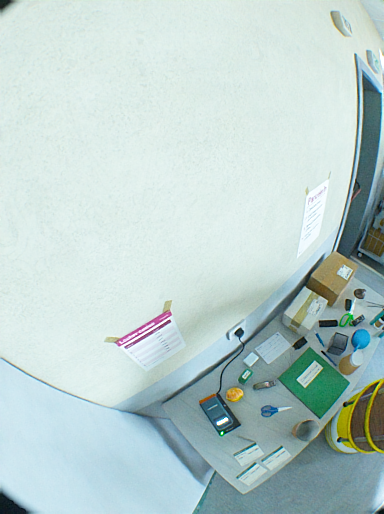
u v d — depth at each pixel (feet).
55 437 0.573
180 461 1.683
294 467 2.451
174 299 1.438
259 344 2.925
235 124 1.022
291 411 2.004
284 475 2.332
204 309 1.754
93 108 0.579
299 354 2.648
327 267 3.335
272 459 1.493
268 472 1.338
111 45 0.441
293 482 2.065
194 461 2.007
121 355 1.379
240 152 1.153
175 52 0.604
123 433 1.337
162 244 1.142
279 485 2.105
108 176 0.776
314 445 2.801
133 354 1.451
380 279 6.113
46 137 0.521
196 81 0.753
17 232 0.602
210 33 0.601
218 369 2.722
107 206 0.841
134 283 1.147
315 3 0.573
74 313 0.964
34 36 0.199
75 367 1.130
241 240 1.592
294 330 2.938
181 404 2.349
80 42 0.356
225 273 1.676
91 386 1.333
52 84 0.411
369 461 1.579
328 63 1.166
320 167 1.918
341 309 3.032
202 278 1.518
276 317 3.231
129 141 0.752
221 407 1.860
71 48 0.353
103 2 0.248
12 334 0.718
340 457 2.184
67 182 0.672
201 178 1.084
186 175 1.017
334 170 2.234
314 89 1.249
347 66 1.378
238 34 0.663
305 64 1.034
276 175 1.480
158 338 1.542
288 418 1.933
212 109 0.891
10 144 0.427
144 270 1.149
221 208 1.290
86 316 1.026
